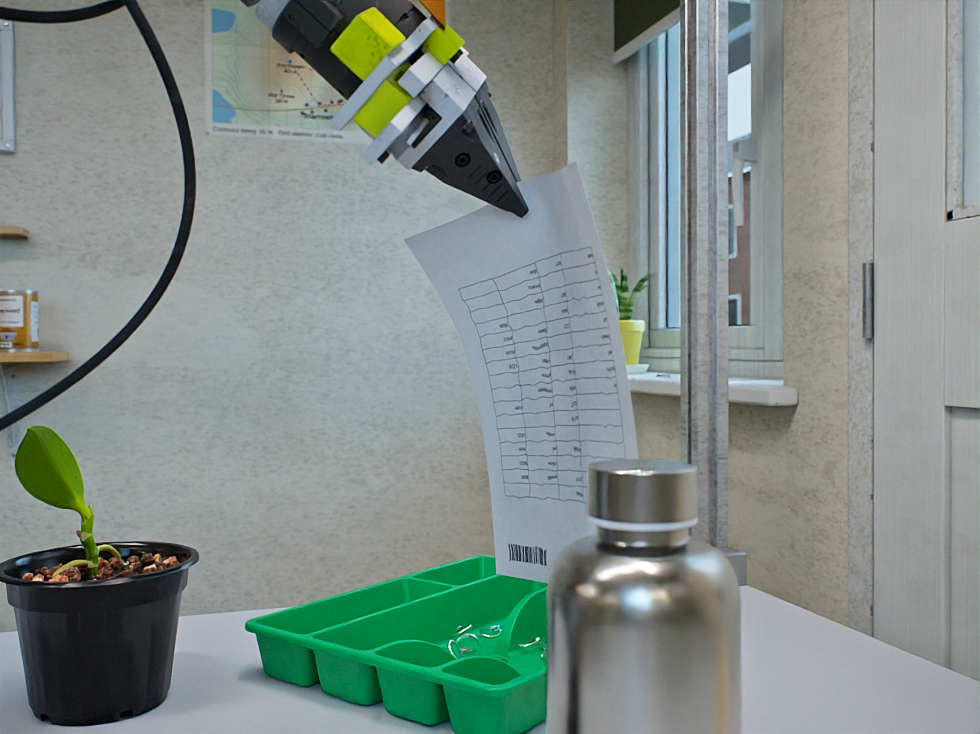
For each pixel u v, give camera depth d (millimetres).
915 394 1097
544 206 509
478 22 2151
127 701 680
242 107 2003
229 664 801
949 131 1047
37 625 663
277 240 2029
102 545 736
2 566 695
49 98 1897
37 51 1889
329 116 2056
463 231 521
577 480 506
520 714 643
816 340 1272
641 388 1663
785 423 1341
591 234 453
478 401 569
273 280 2028
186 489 1982
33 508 1898
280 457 2037
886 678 761
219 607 2004
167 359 1968
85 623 660
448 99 448
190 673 779
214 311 1993
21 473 674
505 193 494
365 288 2085
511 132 2177
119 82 1934
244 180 2007
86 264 1920
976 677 1027
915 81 1093
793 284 1320
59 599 653
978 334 1008
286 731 661
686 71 1096
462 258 532
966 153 1042
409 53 446
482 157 472
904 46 1109
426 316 2125
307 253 2047
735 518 1469
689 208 1099
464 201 2147
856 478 1197
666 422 1684
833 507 1241
